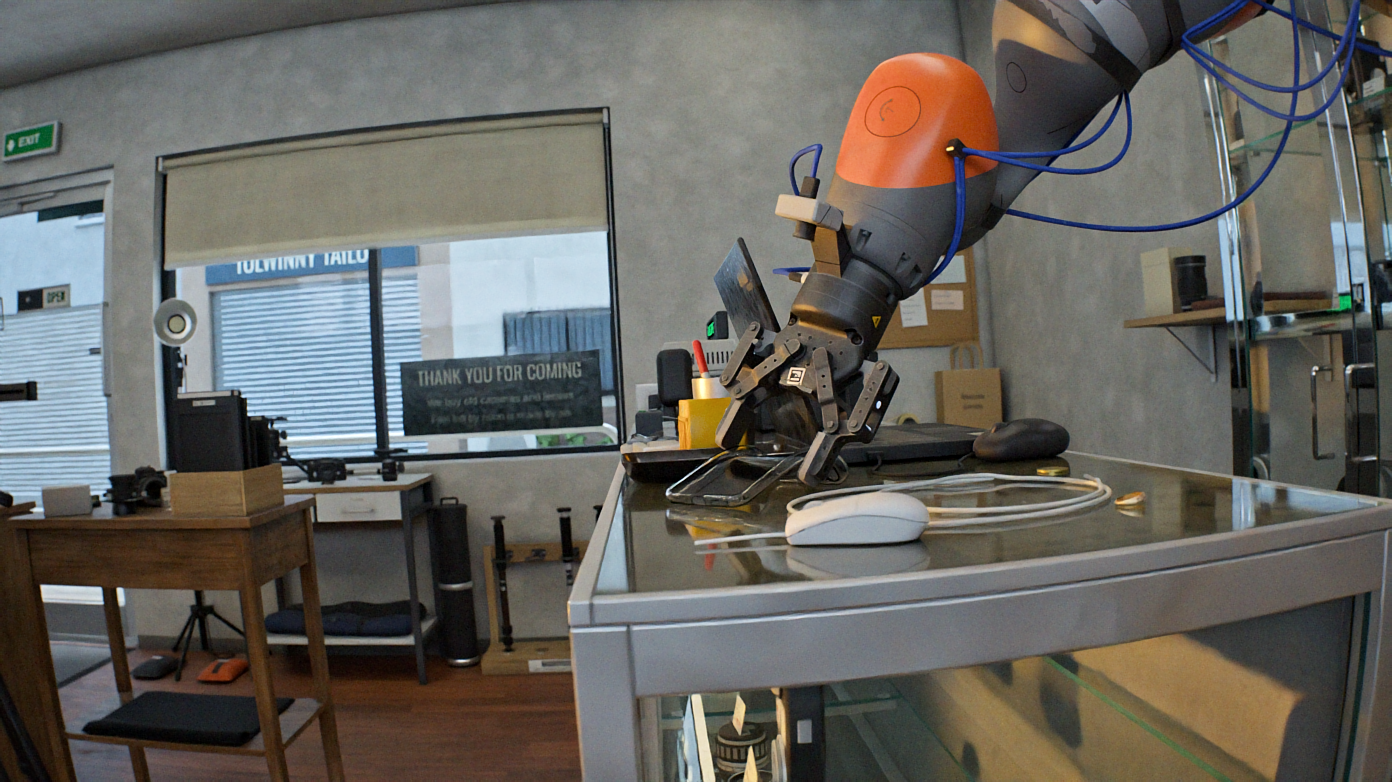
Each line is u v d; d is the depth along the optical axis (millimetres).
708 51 3471
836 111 3485
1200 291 1806
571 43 3457
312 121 3428
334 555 3429
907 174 680
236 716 1806
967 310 3489
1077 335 2737
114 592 1944
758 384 722
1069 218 2724
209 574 1628
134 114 3405
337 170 3490
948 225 700
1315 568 383
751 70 3476
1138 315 2336
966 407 3320
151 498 1810
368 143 3496
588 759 374
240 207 3475
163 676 3032
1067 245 2758
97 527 1604
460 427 3558
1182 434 2134
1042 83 699
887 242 680
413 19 3440
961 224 696
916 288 715
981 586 378
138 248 3406
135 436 3405
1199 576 381
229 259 3465
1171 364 2175
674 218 3467
